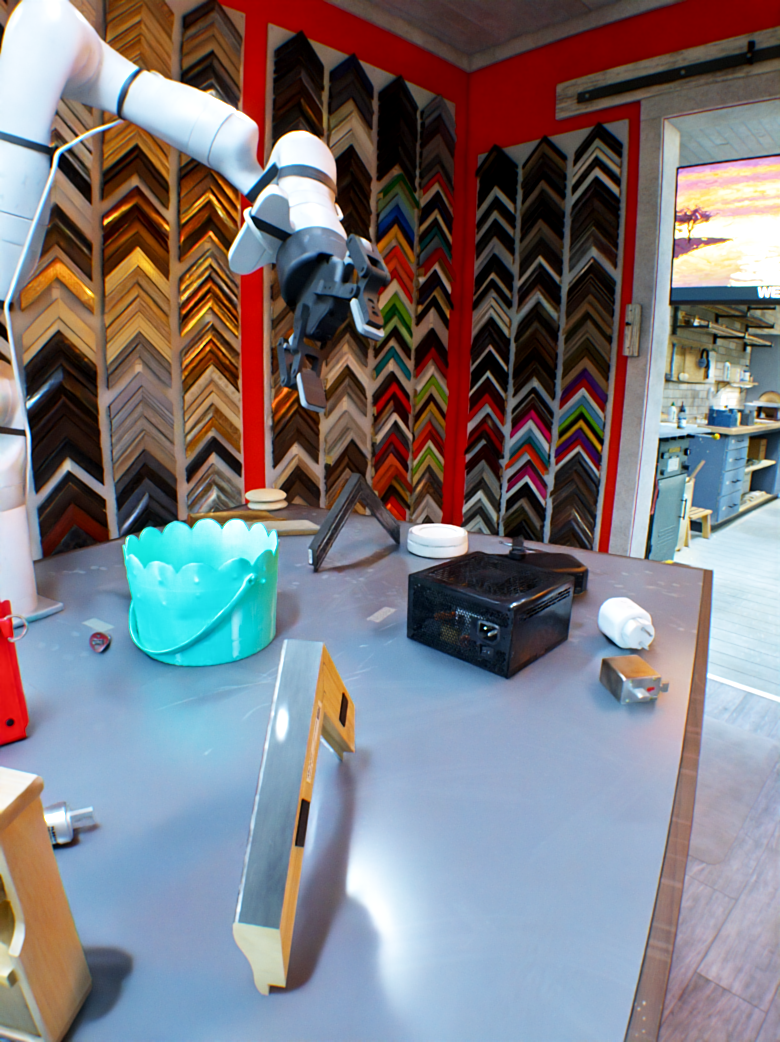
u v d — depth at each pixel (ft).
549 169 8.011
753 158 5.642
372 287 1.541
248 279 7.021
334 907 1.156
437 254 8.798
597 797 1.501
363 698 1.982
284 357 1.809
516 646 2.117
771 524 16.509
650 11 6.592
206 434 6.960
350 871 1.255
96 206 5.618
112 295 5.866
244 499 7.556
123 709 1.844
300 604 2.768
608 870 1.253
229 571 2.074
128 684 1.998
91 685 1.974
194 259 6.468
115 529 6.468
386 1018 0.918
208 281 6.570
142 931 1.060
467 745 1.733
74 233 5.482
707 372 17.593
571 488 8.621
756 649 8.583
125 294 6.001
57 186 5.246
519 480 9.262
